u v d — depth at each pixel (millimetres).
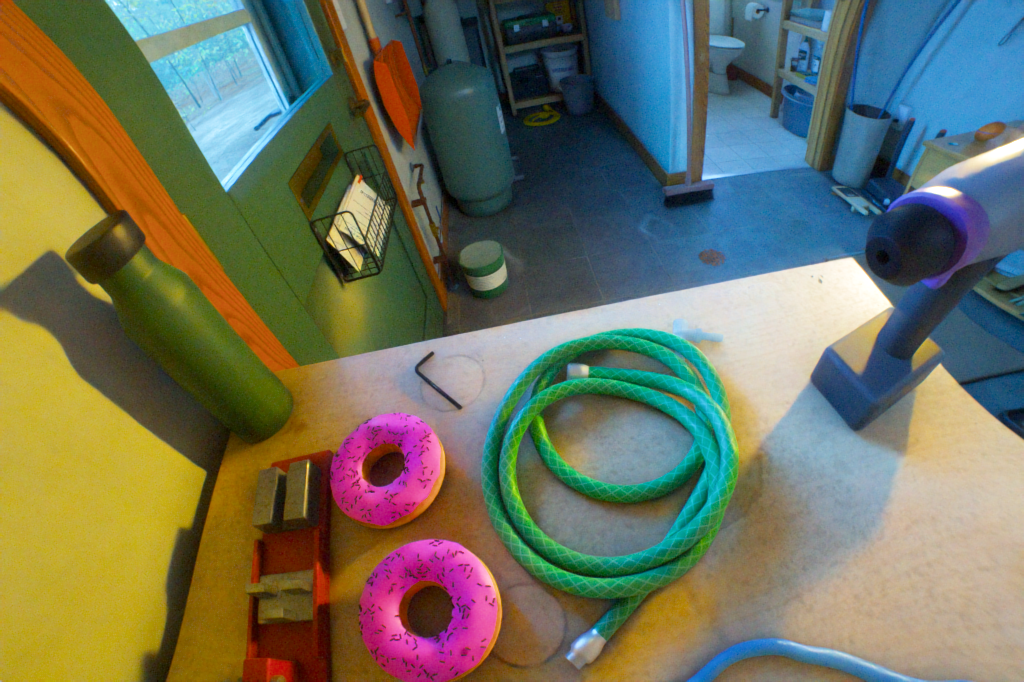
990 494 235
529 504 331
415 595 298
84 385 288
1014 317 1180
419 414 412
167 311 299
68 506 252
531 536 300
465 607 256
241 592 316
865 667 189
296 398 459
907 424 285
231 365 364
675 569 250
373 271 1111
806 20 1881
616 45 2273
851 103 1632
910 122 1492
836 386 303
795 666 206
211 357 343
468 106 1808
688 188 1937
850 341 302
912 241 157
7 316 236
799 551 254
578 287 1782
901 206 171
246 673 227
